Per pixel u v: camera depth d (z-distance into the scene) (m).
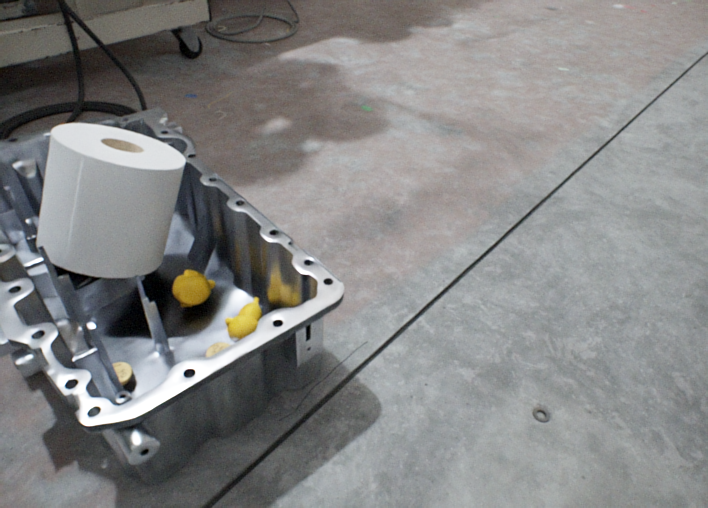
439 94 1.007
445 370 0.497
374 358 0.509
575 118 0.952
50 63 1.035
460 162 0.806
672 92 1.071
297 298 0.454
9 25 0.825
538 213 0.709
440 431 0.446
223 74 1.034
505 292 0.585
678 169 0.822
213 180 0.539
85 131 0.494
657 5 1.618
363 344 0.516
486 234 0.666
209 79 1.012
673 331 0.550
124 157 0.464
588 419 0.462
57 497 0.389
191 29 1.047
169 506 0.387
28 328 0.370
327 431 0.441
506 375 0.495
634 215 0.716
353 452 0.428
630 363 0.514
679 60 1.227
